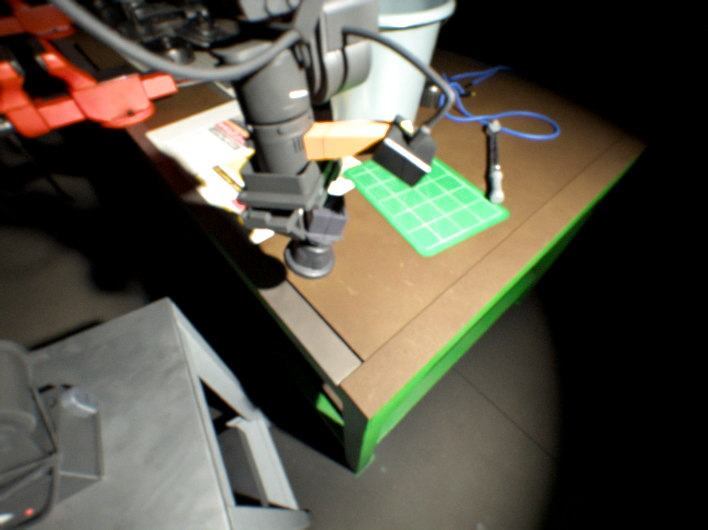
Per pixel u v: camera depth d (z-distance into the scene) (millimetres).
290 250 387
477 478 1049
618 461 1078
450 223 597
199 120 856
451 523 977
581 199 642
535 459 1082
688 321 1412
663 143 1934
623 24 1729
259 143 255
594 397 1209
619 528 968
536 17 2003
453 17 2965
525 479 1047
